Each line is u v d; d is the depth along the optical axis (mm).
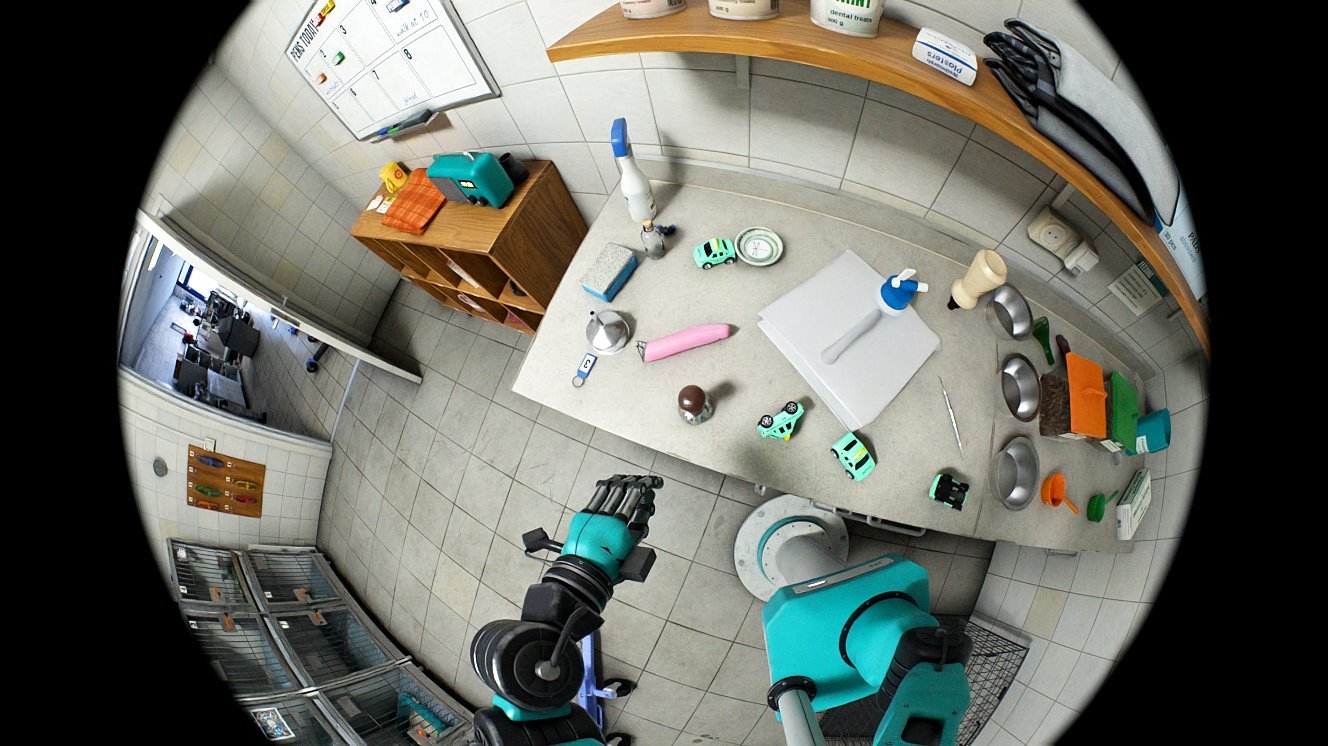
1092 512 293
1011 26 107
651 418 593
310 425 1932
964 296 485
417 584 1387
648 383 614
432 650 1233
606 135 695
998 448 449
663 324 646
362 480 1662
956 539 1067
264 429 1190
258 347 2758
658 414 593
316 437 1874
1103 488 310
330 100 587
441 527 1485
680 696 1056
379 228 930
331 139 845
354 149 917
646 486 335
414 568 1422
